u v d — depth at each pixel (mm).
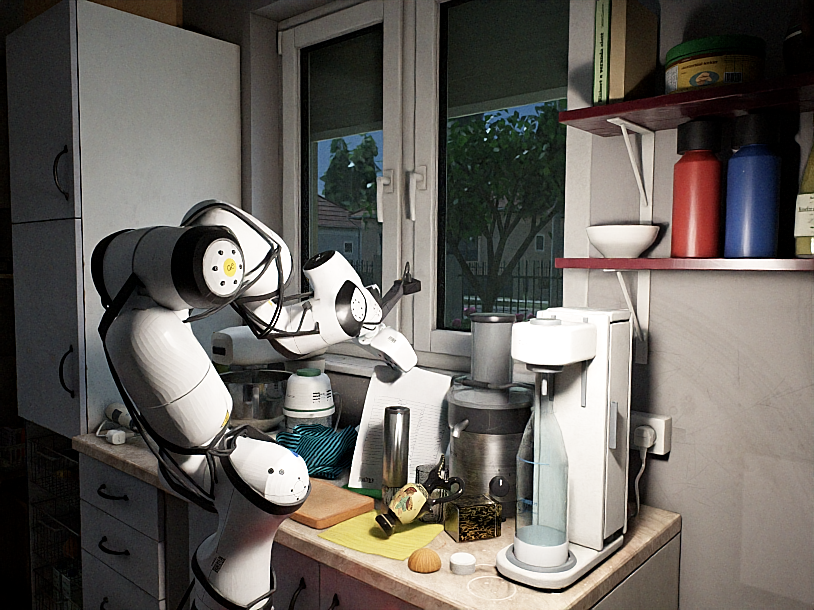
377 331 1349
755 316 1245
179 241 804
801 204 1087
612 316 1094
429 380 1440
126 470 1684
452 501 1226
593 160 1444
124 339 800
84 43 1885
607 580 1086
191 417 858
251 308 1071
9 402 3782
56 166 1884
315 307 1180
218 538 933
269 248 972
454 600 996
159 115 2064
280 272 991
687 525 1346
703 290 1304
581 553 1101
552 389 1144
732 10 1247
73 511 2415
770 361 1231
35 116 2048
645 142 1358
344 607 1185
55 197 1975
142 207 2038
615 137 1409
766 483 1245
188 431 866
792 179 1194
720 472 1299
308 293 1206
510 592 1021
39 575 2267
